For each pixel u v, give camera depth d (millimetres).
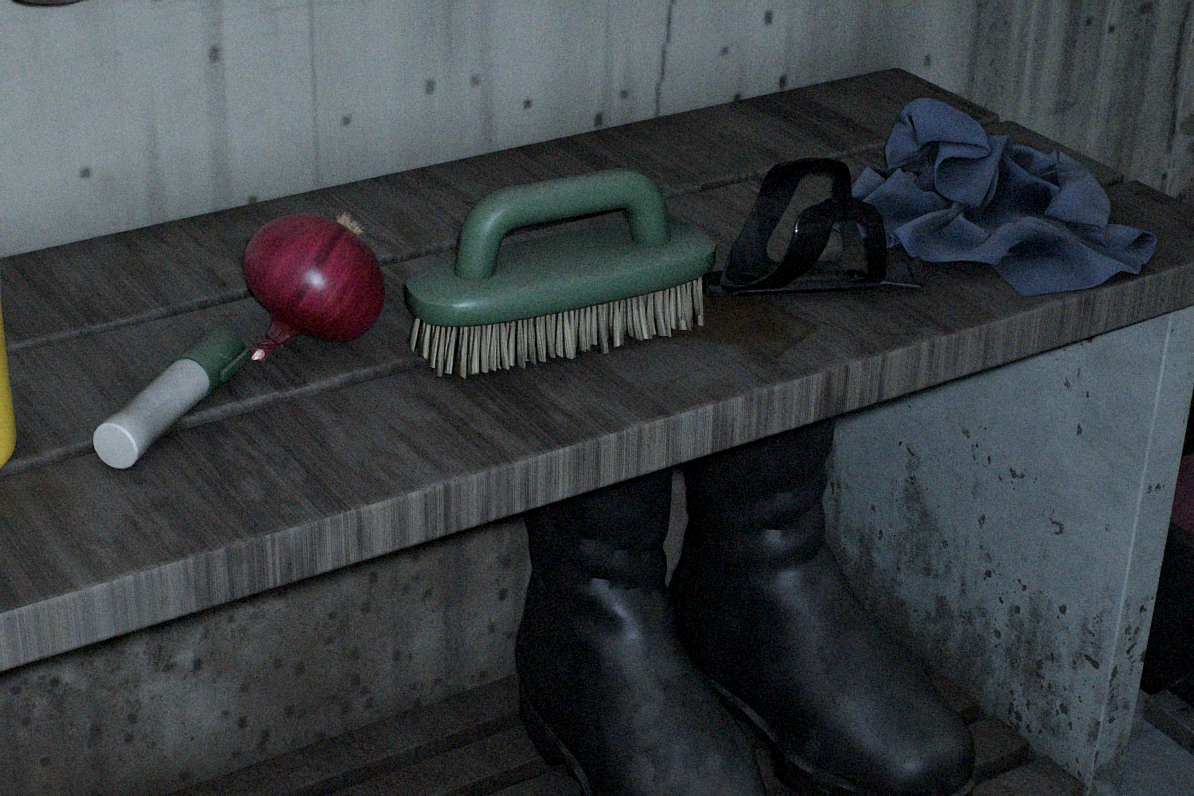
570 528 1395
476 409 1090
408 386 1111
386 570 1506
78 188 1254
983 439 1500
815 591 1471
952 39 1589
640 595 1417
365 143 1349
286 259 1098
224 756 1497
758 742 1544
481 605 1570
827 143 1426
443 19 1342
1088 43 1671
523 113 1406
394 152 1364
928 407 1545
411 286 1112
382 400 1097
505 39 1374
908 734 1421
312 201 1321
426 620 1547
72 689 1402
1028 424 1454
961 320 1194
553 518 1401
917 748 1415
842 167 1228
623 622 1411
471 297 1099
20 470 1037
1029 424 1453
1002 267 1253
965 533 1543
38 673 1382
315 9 1290
